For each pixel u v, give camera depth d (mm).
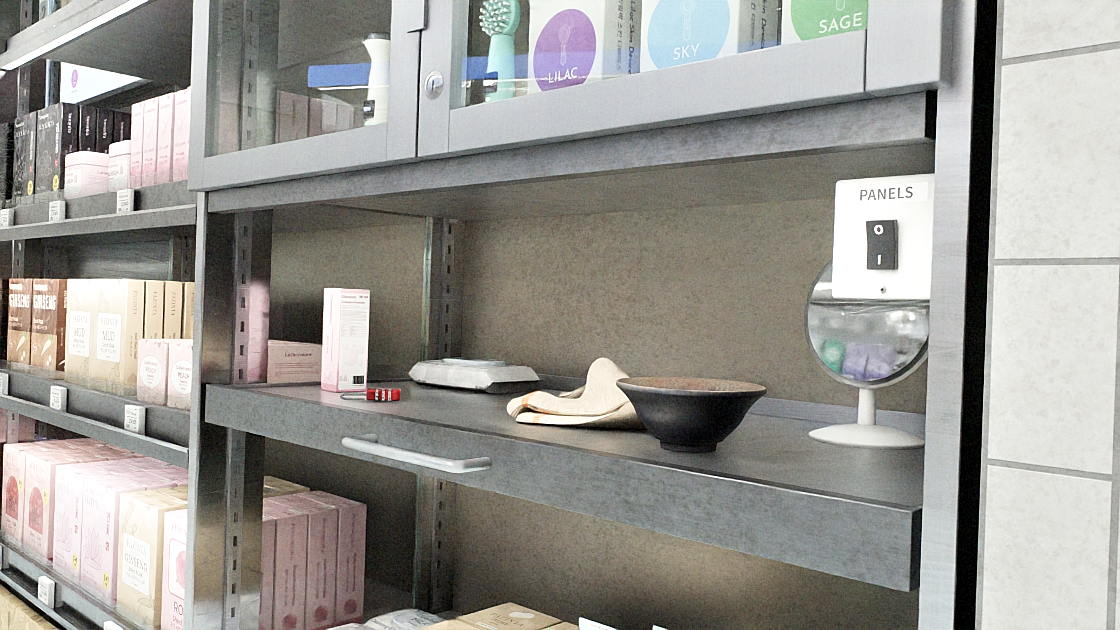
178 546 1207
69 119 1563
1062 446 452
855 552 529
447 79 759
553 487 698
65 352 1520
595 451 682
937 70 479
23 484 1648
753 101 555
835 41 519
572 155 686
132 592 1304
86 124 1583
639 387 711
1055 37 458
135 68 1828
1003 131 474
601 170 666
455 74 760
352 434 885
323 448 920
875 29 503
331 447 910
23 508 1649
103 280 1404
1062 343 453
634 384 785
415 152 788
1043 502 458
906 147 681
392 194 854
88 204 1419
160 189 1236
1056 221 456
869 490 596
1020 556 464
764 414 1021
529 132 690
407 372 1245
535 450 712
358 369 1127
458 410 968
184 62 1768
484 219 1364
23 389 1617
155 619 1258
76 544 1465
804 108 554
